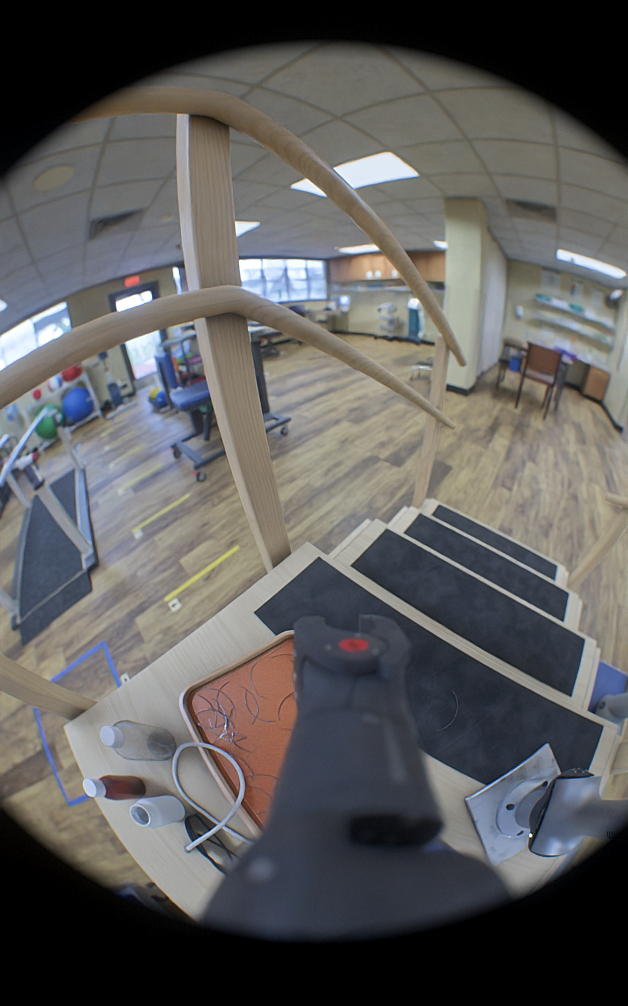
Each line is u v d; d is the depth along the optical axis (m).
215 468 1.935
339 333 7.472
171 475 1.916
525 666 0.412
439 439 2.072
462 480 1.650
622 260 0.919
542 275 2.955
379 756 0.062
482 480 1.637
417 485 1.210
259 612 0.449
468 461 1.814
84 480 1.951
